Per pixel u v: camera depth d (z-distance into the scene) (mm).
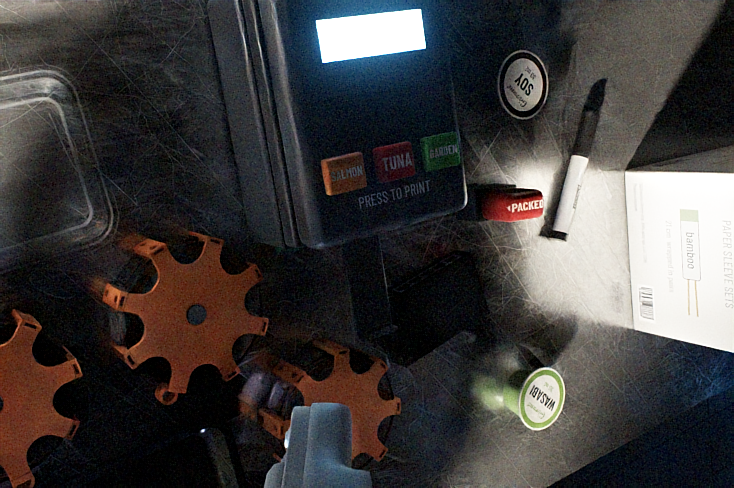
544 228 772
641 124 833
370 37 507
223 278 554
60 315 535
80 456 552
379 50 511
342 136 504
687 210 768
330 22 490
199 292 545
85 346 546
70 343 541
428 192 545
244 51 524
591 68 785
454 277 685
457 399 733
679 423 2393
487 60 713
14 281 517
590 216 805
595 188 805
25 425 492
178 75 562
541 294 778
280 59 483
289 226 528
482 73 711
